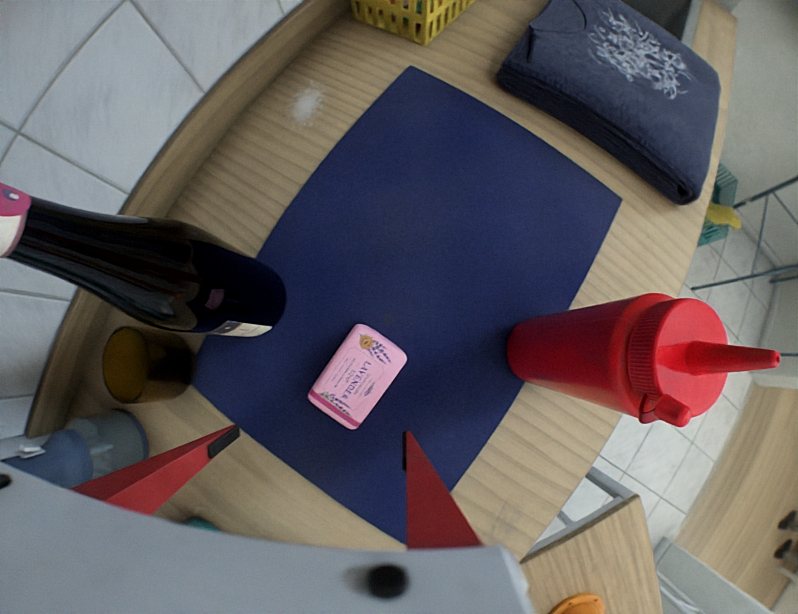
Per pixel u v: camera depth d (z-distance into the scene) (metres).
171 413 0.343
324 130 0.361
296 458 0.329
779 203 0.908
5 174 0.163
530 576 0.447
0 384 0.237
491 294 0.333
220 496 0.332
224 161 0.365
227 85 0.316
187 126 0.308
